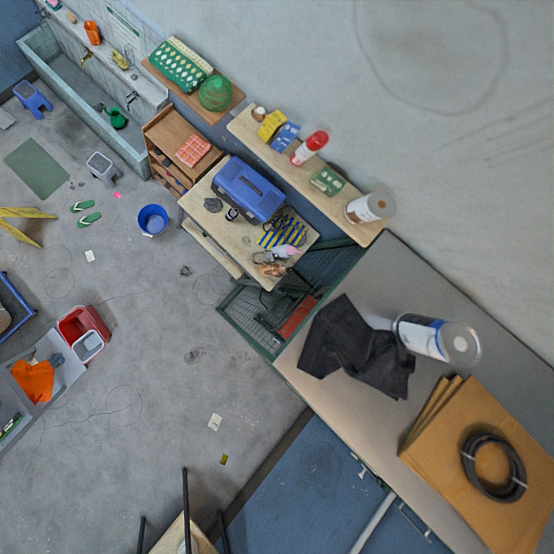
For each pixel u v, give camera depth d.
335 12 0.618
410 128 0.678
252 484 1.785
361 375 0.825
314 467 1.548
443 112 0.600
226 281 2.156
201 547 1.490
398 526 1.087
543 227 0.615
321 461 1.543
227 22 0.868
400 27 0.550
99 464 1.849
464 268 0.865
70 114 2.519
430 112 0.619
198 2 0.898
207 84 0.971
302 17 0.681
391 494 1.159
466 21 0.475
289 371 0.870
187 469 1.846
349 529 1.202
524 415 0.844
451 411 0.822
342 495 1.327
